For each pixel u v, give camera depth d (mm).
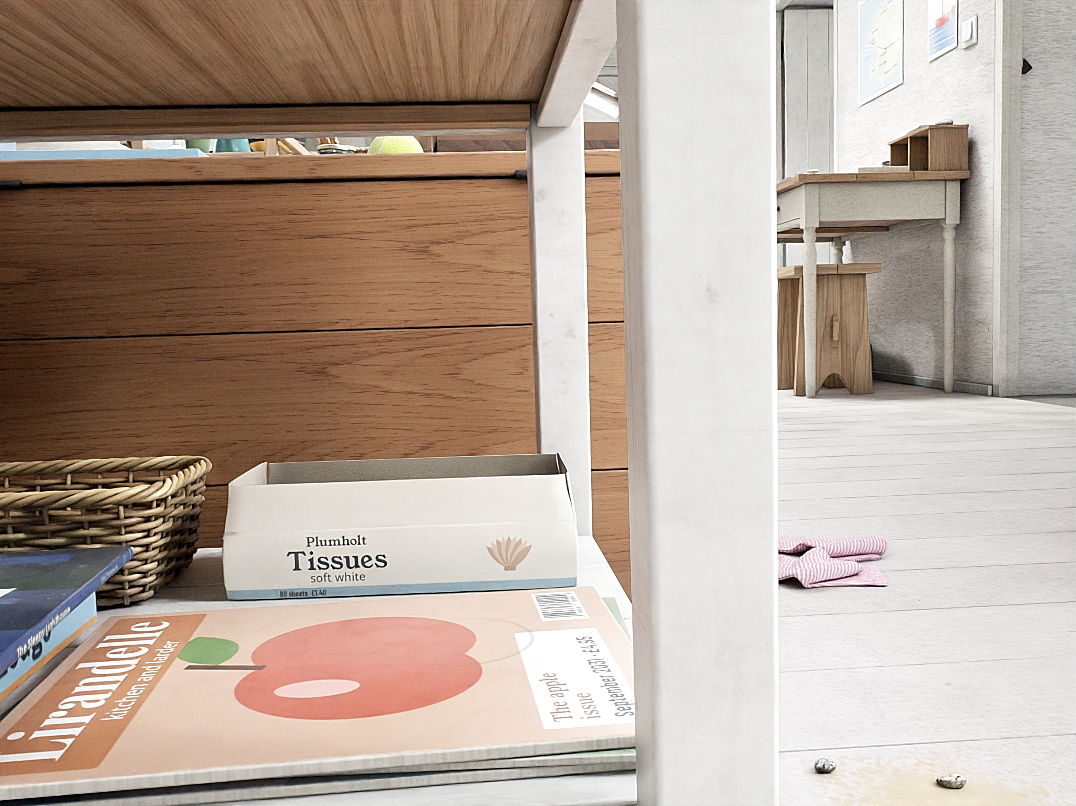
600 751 376
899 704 731
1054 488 1563
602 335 918
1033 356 3164
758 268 299
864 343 3362
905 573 1090
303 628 520
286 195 887
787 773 627
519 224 904
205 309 890
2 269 875
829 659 829
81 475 894
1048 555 1149
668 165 295
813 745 666
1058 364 3172
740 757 312
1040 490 1550
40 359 883
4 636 415
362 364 904
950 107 3369
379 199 893
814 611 962
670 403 301
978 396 3175
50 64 605
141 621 541
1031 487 1577
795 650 853
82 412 890
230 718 404
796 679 786
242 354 896
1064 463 1803
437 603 559
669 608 306
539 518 632
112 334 886
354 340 902
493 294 908
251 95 702
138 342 888
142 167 873
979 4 3159
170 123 724
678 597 306
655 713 310
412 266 900
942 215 3260
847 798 593
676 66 292
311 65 626
